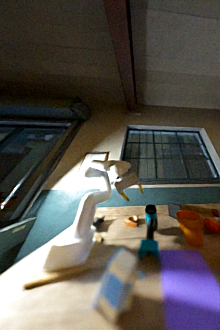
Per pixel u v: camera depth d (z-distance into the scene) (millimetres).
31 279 261
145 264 312
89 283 258
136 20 745
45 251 368
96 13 712
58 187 777
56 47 898
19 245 575
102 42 868
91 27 779
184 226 419
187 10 702
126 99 1241
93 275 278
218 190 870
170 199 792
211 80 1225
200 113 1618
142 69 1092
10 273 286
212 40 860
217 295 224
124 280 213
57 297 228
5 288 248
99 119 1313
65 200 728
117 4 551
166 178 1005
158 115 1483
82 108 1091
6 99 961
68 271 282
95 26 774
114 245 397
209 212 737
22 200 661
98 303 205
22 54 949
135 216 636
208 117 1565
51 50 920
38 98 1017
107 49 916
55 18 733
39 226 631
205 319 187
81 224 373
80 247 331
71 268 291
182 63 1035
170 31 804
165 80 1220
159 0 661
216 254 348
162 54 957
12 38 838
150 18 737
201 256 331
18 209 640
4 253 552
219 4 679
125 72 916
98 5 679
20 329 181
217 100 1556
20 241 569
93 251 356
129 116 1408
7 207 677
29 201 702
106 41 861
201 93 1420
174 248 378
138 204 752
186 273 274
